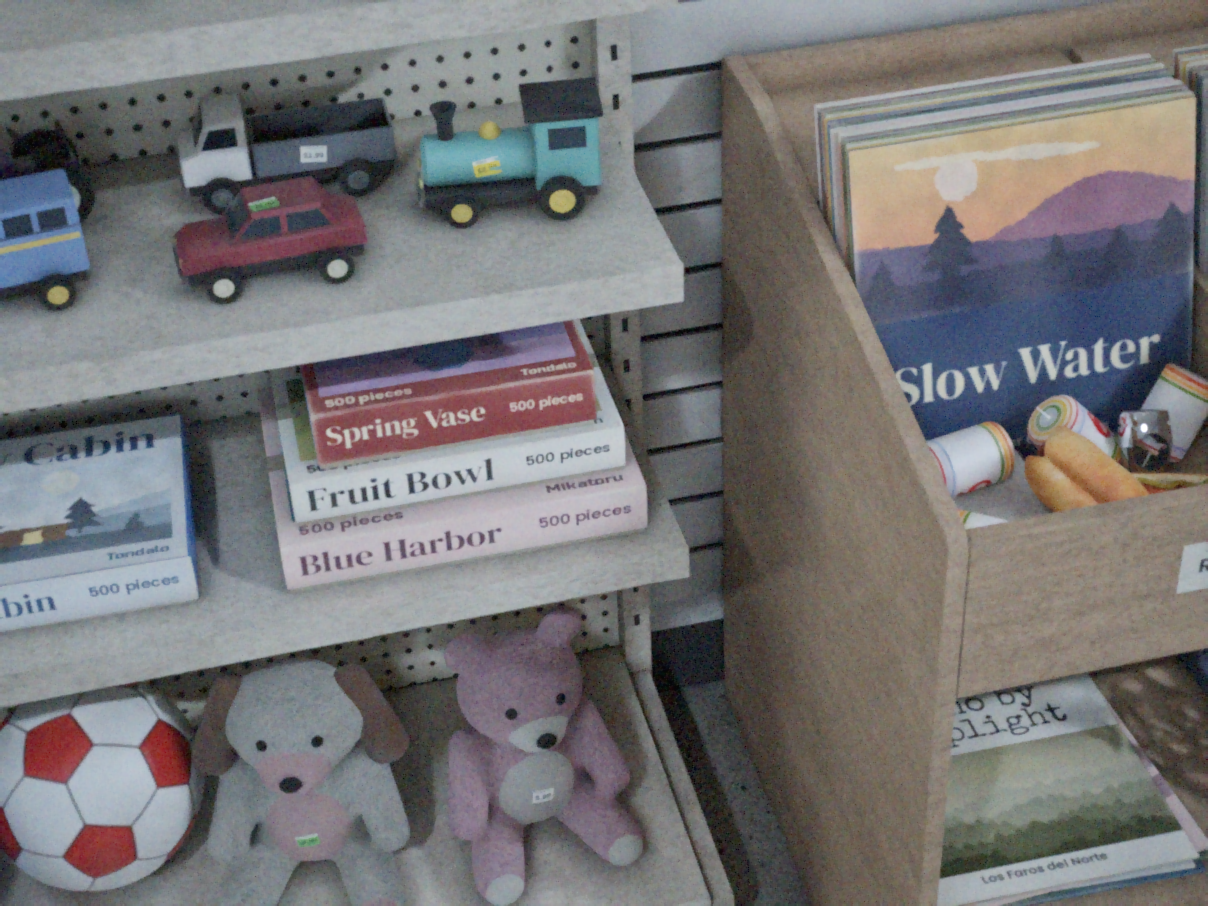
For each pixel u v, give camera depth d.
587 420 1.769
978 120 1.701
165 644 1.719
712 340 2.134
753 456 2.076
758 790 2.311
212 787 2.146
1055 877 2.012
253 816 1.978
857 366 1.661
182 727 1.994
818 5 1.929
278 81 1.795
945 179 1.693
